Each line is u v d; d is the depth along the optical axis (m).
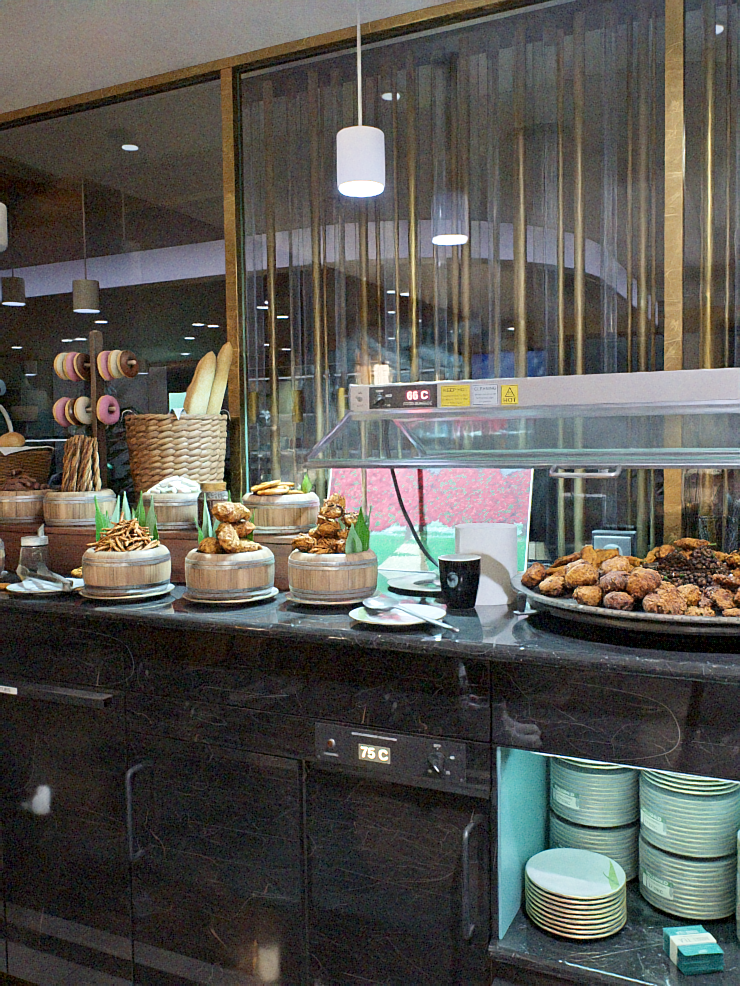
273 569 1.797
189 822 1.720
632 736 1.333
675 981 1.333
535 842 1.642
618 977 1.348
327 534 1.748
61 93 2.749
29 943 1.938
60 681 1.854
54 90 2.725
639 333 2.245
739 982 1.328
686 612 1.340
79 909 1.865
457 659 1.451
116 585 1.780
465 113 2.403
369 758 1.533
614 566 1.465
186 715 1.708
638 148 2.223
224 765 1.675
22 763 1.915
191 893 1.728
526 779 1.580
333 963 1.619
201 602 1.789
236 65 2.496
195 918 1.727
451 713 1.462
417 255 2.496
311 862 1.627
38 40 2.386
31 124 3.010
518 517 2.063
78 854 1.857
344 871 1.597
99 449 2.504
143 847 1.776
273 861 1.637
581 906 1.426
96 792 1.824
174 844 1.740
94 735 1.817
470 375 2.445
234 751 1.662
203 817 1.704
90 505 2.217
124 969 1.818
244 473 2.585
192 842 1.720
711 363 2.183
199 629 1.635
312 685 1.578
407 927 1.547
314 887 1.627
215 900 1.703
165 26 2.317
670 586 1.459
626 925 1.487
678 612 1.335
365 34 2.317
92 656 1.807
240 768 1.658
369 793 1.565
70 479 2.248
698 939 1.380
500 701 1.423
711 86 2.145
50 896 1.901
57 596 1.886
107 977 1.840
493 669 1.425
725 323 2.239
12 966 1.966
